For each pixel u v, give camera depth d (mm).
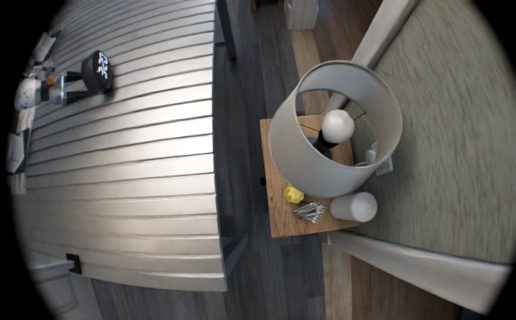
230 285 1325
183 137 568
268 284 1329
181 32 612
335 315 1289
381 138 467
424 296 1300
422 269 377
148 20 626
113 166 557
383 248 551
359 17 1661
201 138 558
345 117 392
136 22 632
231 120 1487
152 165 546
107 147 553
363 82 406
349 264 1350
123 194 533
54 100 408
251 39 1593
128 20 630
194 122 564
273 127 472
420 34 323
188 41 606
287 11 1462
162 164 547
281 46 1584
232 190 1418
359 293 1318
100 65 506
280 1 1555
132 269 504
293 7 1366
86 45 618
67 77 459
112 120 565
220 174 1432
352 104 746
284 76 1542
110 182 549
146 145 554
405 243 479
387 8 384
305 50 1576
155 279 501
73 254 492
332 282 1328
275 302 1310
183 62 593
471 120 251
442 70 295
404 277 448
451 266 278
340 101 791
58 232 507
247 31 1606
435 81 322
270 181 726
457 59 249
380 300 1306
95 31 631
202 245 518
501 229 190
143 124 564
